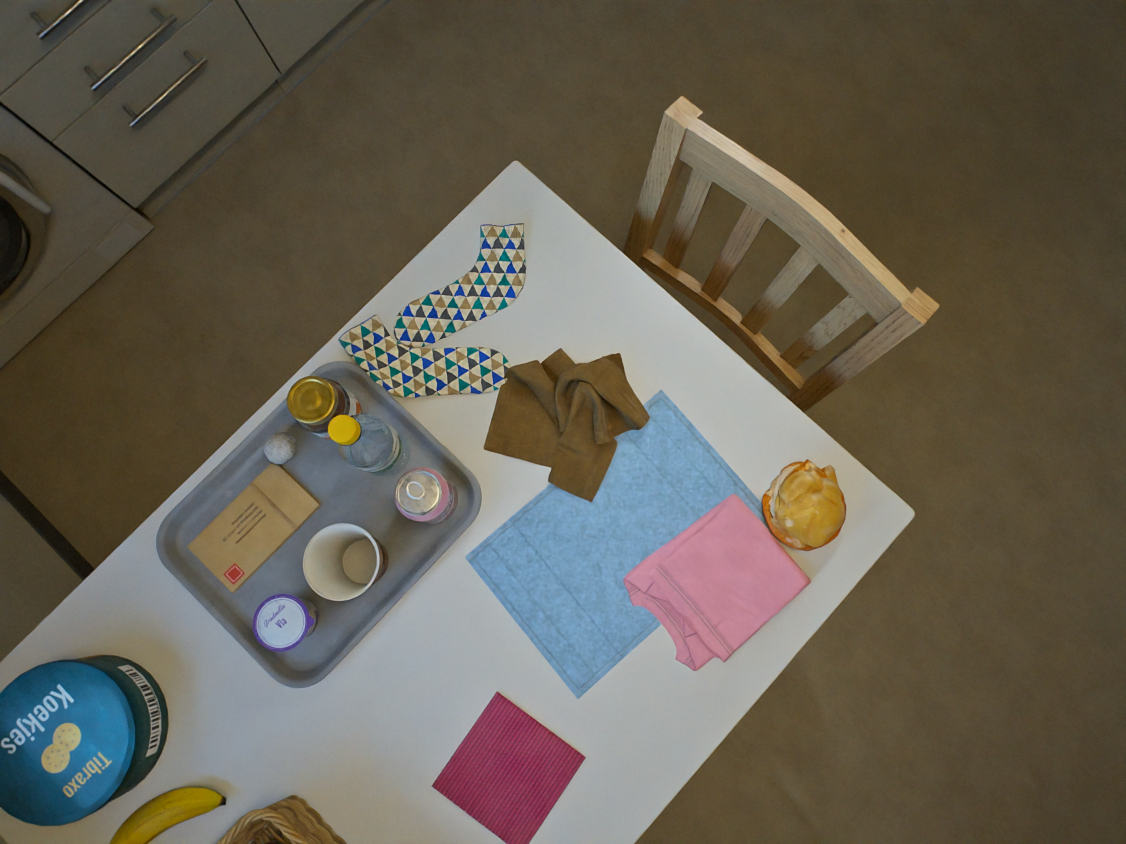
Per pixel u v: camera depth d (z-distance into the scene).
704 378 1.088
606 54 1.997
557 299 1.106
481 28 2.008
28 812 0.912
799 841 1.687
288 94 1.975
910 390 1.854
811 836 1.689
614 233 1.917
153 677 1.018
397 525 1.049
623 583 1.039
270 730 1.008
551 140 1.957
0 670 1.019
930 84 1.987
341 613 1.029
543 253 1.118
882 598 1.773
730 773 1.709
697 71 1.991
